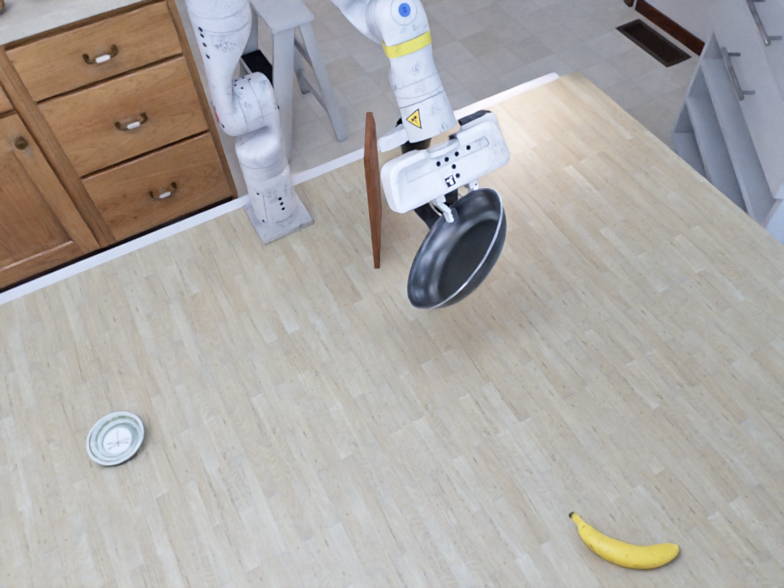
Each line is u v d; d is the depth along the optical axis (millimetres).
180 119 1987
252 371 1214
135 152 1993
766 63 1646
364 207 1435
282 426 1149
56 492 1099
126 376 1220
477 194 991
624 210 1399
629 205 1406
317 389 1188
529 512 1047
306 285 1321
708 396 1147
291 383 1197
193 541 1043
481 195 986
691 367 1181
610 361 1195
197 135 2068
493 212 978
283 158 1272
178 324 1281
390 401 1168
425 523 1044
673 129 2371
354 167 1507
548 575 992
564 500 1055
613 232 1366
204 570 1018
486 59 2884
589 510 1045
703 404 1139
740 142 1899
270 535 1044
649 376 1174
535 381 1178
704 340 1211
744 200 1797
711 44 2082
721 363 1183
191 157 2105
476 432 1128
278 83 2292
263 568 1016
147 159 2031
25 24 1579
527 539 1023
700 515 1033
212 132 2101
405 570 1005
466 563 1007
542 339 1227
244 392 1190
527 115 1583
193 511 1071
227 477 1101
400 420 1146
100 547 1044
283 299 1304
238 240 1397
